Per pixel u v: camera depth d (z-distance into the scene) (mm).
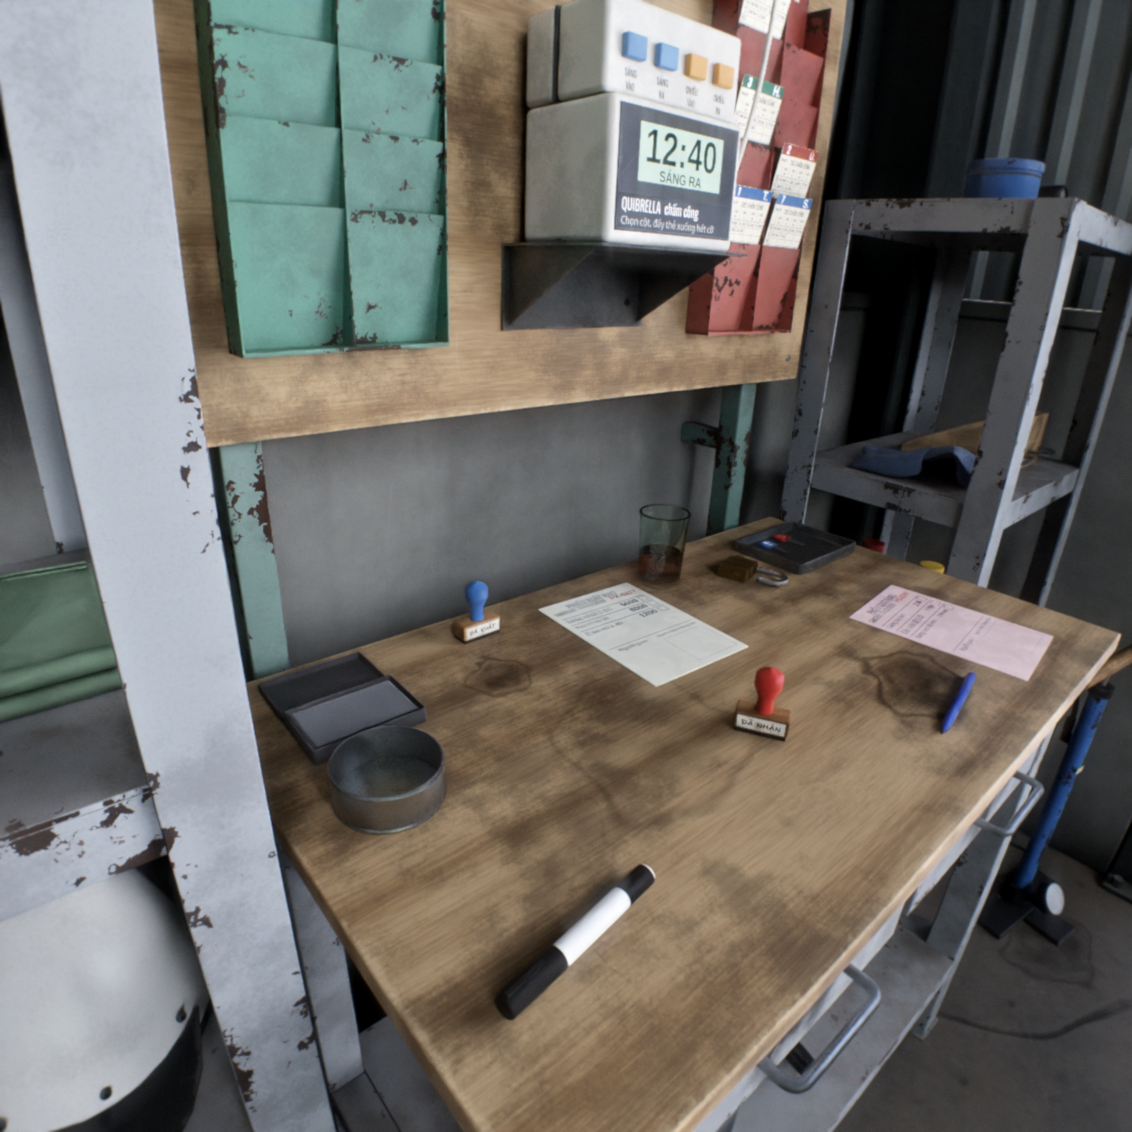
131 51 223
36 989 425
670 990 411
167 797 319
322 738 601
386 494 901
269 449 785
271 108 531
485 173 697
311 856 497
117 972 458
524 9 664
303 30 526
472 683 716
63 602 423
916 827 543
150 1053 458
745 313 992
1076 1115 1013
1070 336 1318
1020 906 1387
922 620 881
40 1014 420
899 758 624
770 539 1127
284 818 530
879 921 469
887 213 1019
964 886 1026
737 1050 378
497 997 390
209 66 493
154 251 248
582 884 484
